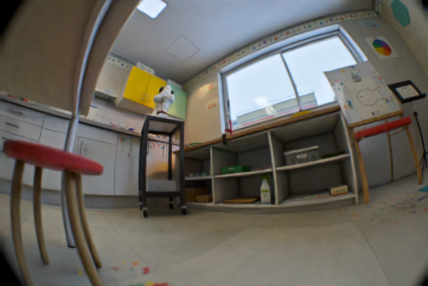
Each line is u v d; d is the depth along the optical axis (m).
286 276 0.249
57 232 0.281
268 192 1.106
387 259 0.103
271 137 1.134
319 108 1.312
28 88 0.164
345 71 0.906
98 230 0.509
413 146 0.379
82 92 0.331
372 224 0.313
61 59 0.176
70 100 0.343
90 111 1.456
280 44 1.764
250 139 1.303
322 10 1.171
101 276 0.184
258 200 1.303
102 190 1.072
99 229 0.527
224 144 1.312
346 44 1.222
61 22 0.091
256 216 0.994
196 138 2.344
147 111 2.111
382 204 0.426
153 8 1.211
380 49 0.781
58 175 0.717
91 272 0.113
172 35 1.751
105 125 1.198
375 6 0.571
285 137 1.311
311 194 1.078
